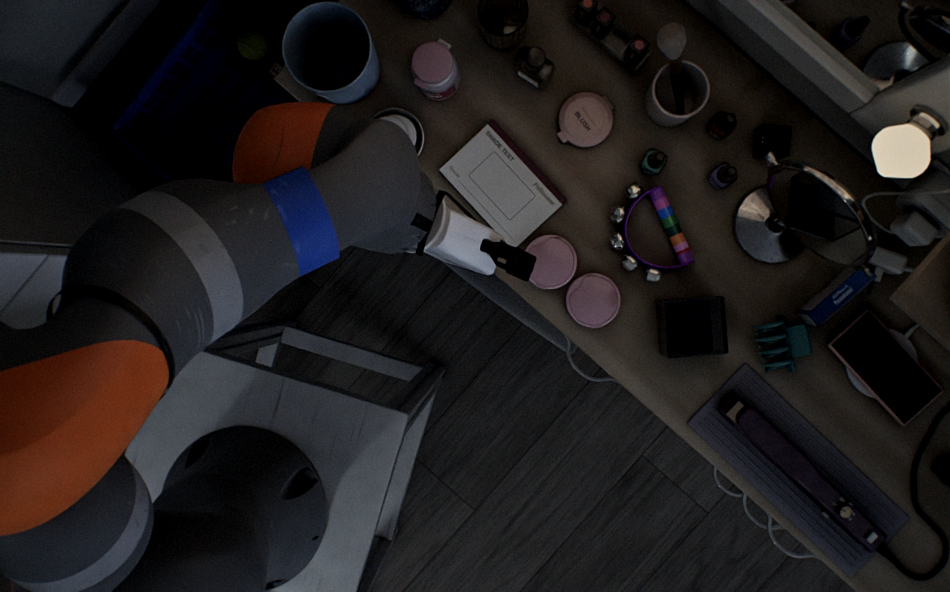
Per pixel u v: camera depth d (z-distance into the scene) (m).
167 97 2.076
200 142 2.130
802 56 1.103
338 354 1.994
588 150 1.343
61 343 0.670
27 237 1.228
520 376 2.120
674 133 1.338
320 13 1.247
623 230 1.335
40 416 0.633
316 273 2.130
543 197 1.336
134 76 2.131
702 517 2.115
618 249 1.326
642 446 2.115
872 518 1.342
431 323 2.124
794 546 2.109
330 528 1.393
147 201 0.781
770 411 1.342
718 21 1.311
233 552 1.017
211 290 0.771
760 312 1.341
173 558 0.974
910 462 1.340
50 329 0.681
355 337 2.131
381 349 2.130
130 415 0.694
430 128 1.350
